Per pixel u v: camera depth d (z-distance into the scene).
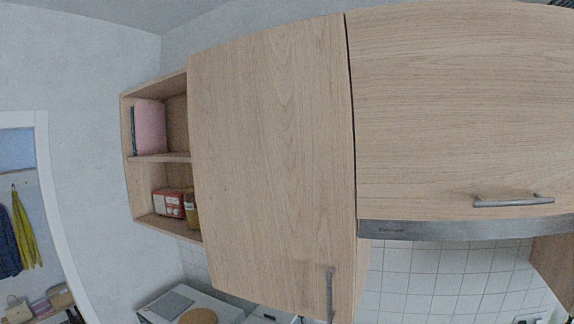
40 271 1.225
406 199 0.406
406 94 0.389
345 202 0.454
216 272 0.629
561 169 0.275
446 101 0.362
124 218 0.922
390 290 0.748
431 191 0.387
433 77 0.366
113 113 0.890
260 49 0.494
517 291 0.548
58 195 0.630
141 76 1.023
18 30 0.406
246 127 0.527
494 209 0.340
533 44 0.276
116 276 0.825
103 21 0.777
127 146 0.928
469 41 0.331
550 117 0.279
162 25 0.996
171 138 1.097
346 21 0.415
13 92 0.438
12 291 0.868
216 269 0.627
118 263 0.851
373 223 0.448
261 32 0.489
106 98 0.851
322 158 0.464
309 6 0.771
